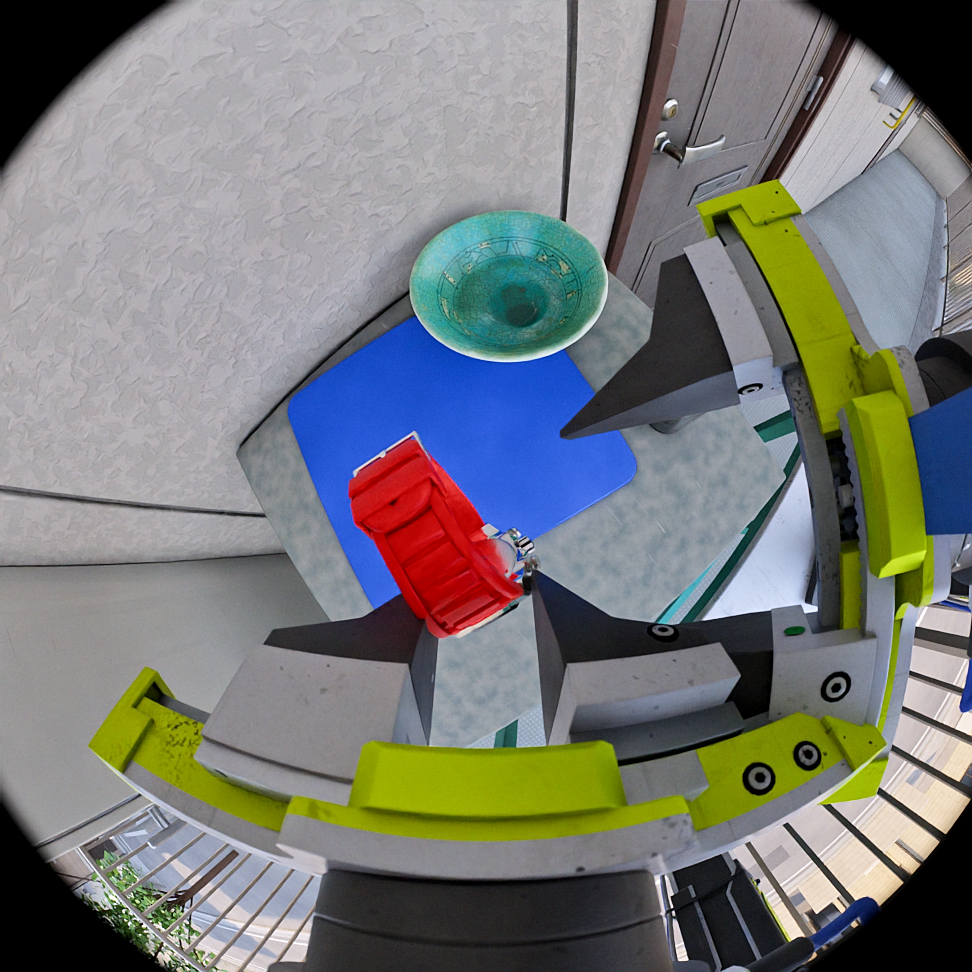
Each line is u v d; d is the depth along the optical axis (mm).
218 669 351
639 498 292
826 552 64
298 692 57
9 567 123
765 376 75
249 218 163
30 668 102
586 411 111
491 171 256
